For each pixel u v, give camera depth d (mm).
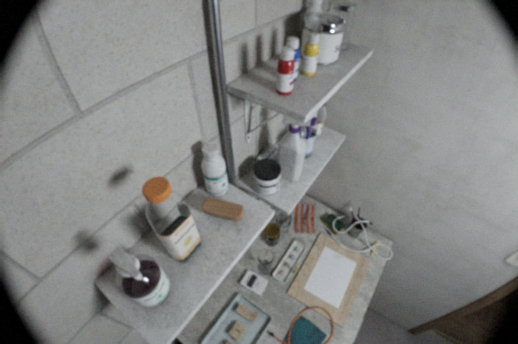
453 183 846
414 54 680
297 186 789
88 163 353
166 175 513
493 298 1008
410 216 1058
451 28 582
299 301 1005
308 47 528
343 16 730
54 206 331
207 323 940
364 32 725
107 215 425
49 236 341
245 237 536
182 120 481
